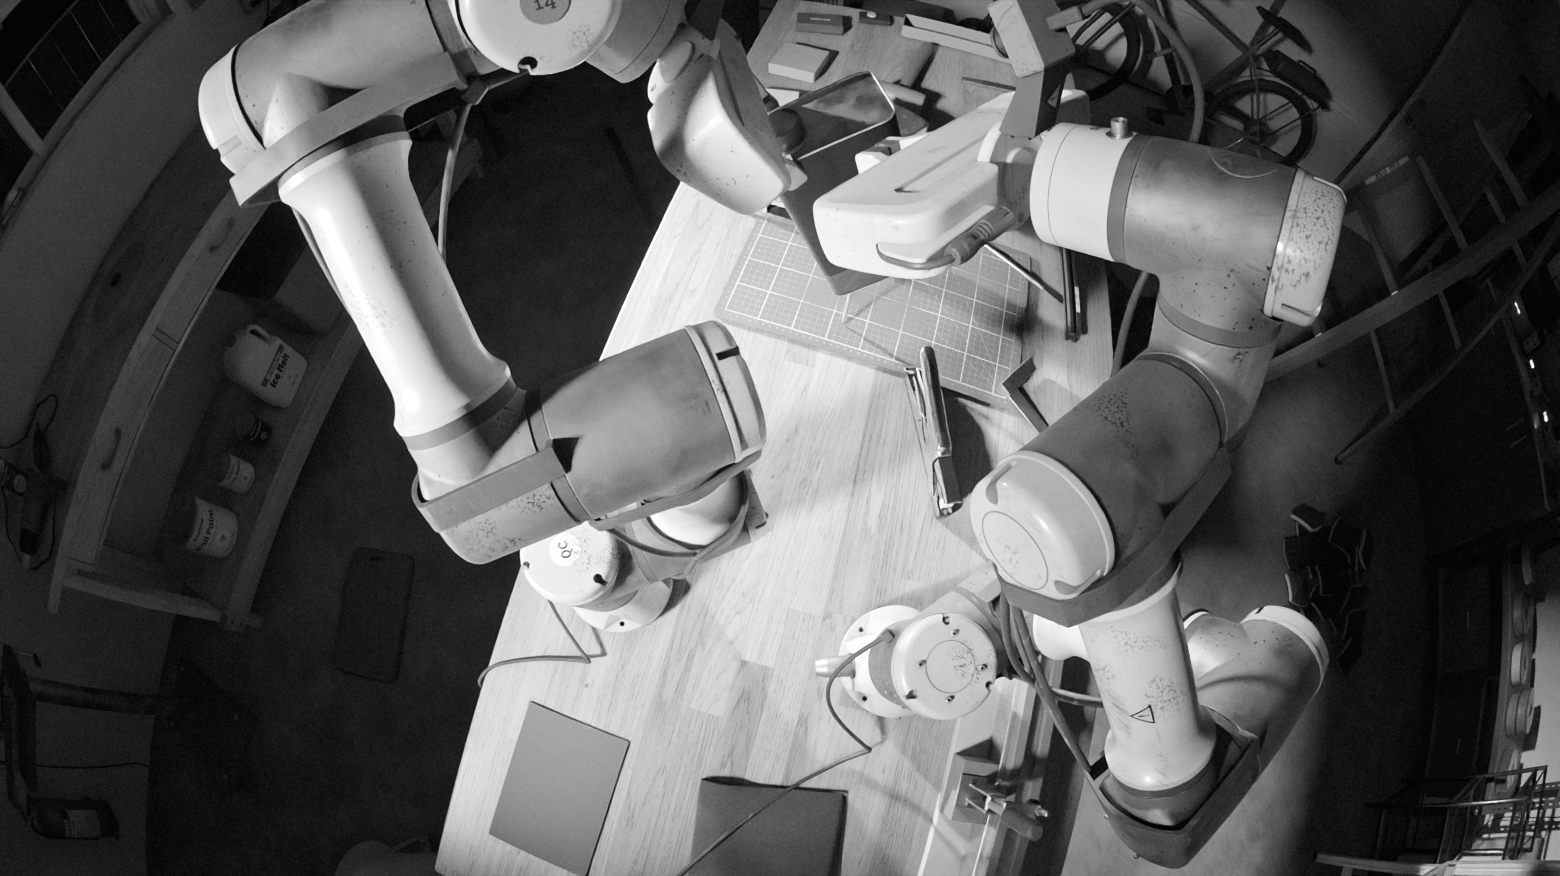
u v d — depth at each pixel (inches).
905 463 27.25
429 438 8.64
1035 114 8.45
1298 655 8.65
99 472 29.26
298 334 61.49
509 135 87.05
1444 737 36.37
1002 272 31.72
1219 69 83.63
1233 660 9.67
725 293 30.92
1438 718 39.90
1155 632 7.49
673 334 10.57
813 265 31.69
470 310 72.31
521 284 73.80
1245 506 60.77
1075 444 7.47
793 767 21.92
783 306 30.58
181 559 49.12
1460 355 33.47
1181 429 7.30
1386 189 36.80
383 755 50.01
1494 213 54.98
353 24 5.49
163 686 49.58
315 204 6.64
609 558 17.42
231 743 46.72
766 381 28.97
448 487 9.08
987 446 27.57
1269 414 66.17
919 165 10.32
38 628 27.82
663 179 81.22
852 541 25.80
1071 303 30.19
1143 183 7.19
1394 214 73.12
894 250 9.26
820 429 27.95
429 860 37.63
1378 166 66.84
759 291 30.97
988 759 21.13
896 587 24.95
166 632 52.03
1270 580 56.62
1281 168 5.61
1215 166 6.29
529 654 23.69
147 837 38.66
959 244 8.65
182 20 33.41
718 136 10.61
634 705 22.93
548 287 73.48
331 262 7.26
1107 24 69.09
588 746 22.07
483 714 22.52
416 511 61.28
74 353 30.59
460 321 8.79
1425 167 28.92
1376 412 66.49
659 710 22.87
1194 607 11.97
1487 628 34.06
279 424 56.38
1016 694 21.13
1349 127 74.17
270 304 53.48
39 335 28.03
